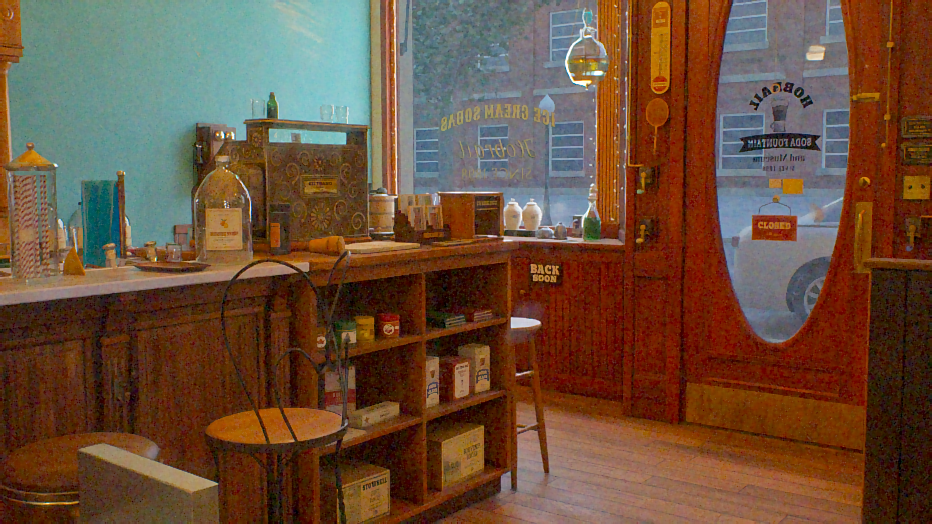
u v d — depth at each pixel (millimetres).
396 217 3601
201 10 5946
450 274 4054
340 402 3428
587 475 4190
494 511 3739
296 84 6626
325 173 3446
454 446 3712
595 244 5580
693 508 3766
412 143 7529
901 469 2699
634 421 5120
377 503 3353
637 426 5017
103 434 2068
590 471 4247
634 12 5029
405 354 3500
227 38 6121
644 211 5109
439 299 4101
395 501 3542
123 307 2474
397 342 3336
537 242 5825
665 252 5047
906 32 4255
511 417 4018
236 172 3214
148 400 2598
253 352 2899
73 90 5276
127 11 5524
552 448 4612
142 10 5604
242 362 2857
